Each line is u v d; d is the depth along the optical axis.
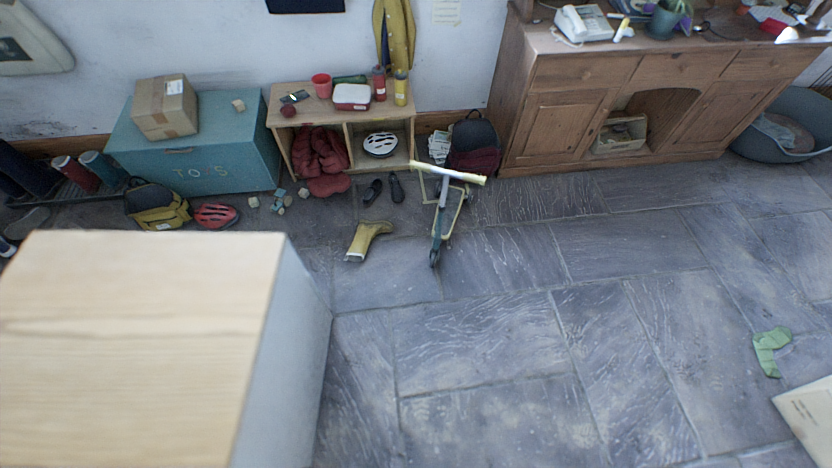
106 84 1.866
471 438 1.496
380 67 1.793
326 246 1.967
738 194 2.303
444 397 1.576
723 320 1.829
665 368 1.689
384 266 1.913
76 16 1.584
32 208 1.953
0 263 1.827
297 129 2.264
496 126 2.197
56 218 1.991
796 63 1.846
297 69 1.960
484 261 1.955
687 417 1.578
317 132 2.180
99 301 0.949
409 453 1.457
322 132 2.205
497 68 2.074
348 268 1.898
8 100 1.849
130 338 0.902
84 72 1.796
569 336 1.750
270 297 0.988
